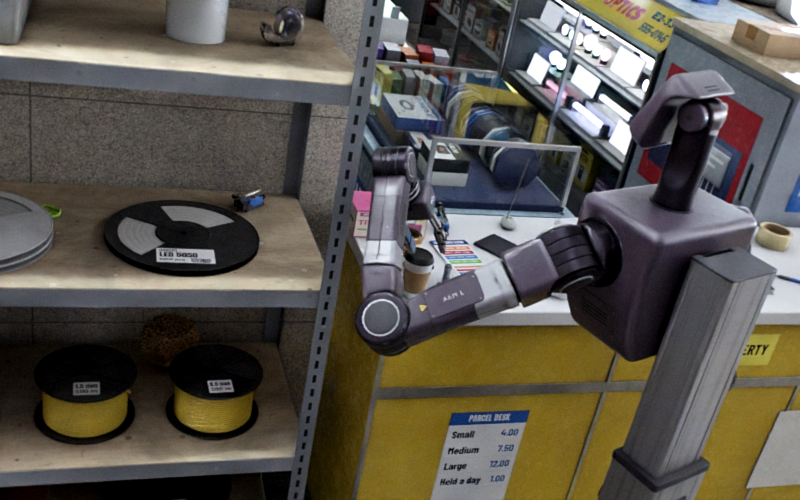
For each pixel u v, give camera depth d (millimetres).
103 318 2380
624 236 1590
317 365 2028
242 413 2175
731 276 1533
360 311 1601
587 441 2416
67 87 2069
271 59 1780
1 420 2071
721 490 2688
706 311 1570
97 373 2083
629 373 2340
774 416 2589
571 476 2471
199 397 2084
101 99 2103
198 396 2083
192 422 2144
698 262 1568
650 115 1570
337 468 2408
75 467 1986
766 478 2713
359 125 1773
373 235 1662
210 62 1695
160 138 2187
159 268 1895
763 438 2624
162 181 2242
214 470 2095
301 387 2673
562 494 2497
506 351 2186
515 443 2348
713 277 1549
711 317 1564
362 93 1742
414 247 1968
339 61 1851
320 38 1976
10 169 2123
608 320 1664
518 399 2275
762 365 2469
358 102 1749
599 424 2402
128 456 2044
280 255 2039
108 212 2069
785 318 2374
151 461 2043
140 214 2056
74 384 2038
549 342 2211
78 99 2088
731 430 2566
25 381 2203
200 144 2223
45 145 2119
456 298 1579
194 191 2243
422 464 2292
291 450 2160
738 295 1553
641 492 1728
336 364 2438
